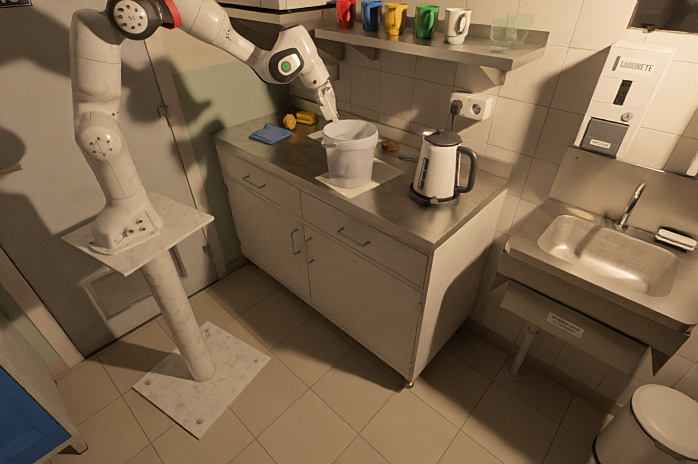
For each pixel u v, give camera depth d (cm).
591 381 160.0
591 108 105.4
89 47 89.9
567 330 111.9
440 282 131.6
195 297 216.5
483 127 141.2
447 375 175.6
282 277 203.0
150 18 88.1
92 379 175.3
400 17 127.6
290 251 182.1
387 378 174.6
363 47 151.4
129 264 109.3
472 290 171.7
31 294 154.3
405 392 169.0
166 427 157.3
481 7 122.8
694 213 108.0
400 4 131.1
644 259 115.9
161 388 170.0
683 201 108.5
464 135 148.1
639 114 98.7
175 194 183.9
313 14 142.2
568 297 107.5
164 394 167.7
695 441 115.4
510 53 107.4
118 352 187.1
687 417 120.3
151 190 174.2
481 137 143.6
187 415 160.0
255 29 169.1
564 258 126.8
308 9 144.1
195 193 191.1
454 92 138.9
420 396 167.5
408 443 151.5
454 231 120.4
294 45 110.3
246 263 238.7
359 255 143.3
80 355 181.3
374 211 125.2
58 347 171.8
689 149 103.3
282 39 109.6
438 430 155.5
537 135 129.2
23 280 150.1
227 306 210.8
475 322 190.9
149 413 162.1
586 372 159.7
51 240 152.1
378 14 135.4
